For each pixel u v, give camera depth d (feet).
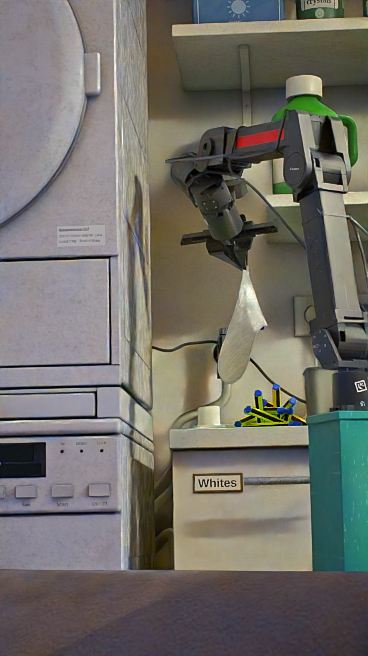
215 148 7.552
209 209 7.717
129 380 7.186
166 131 9.541
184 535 7.284
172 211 9.465
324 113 8.633
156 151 9.526
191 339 9.341
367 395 6.573
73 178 6.912
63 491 6.680
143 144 8.364
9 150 6.788
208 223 7.816
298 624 2.743
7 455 6.726
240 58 8.845
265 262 9.381
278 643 2.734
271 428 7.266
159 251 9.433
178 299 9.382
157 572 3.078
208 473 7.314
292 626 2.745
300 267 9.363
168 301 9.384
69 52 6.861
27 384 6.795
